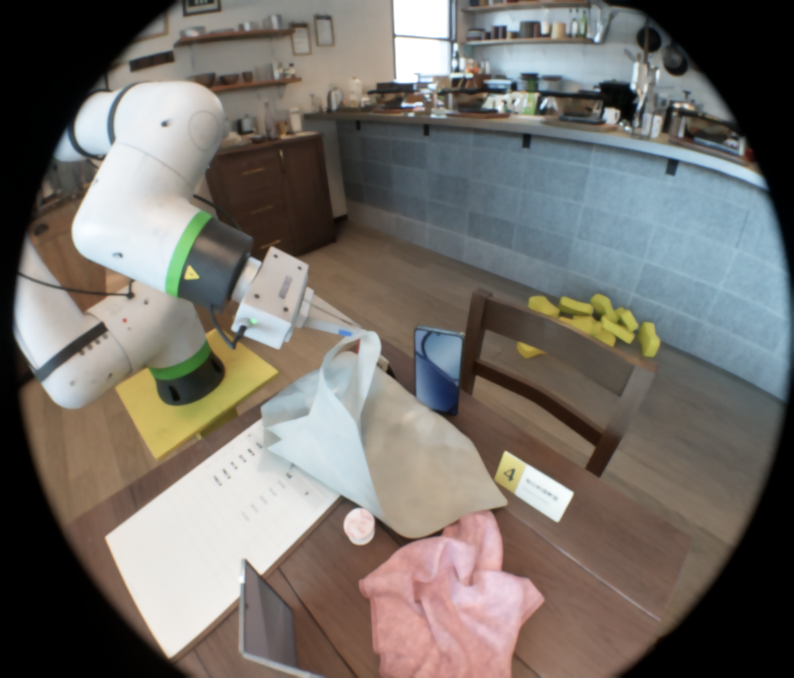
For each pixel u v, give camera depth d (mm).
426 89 3600
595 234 1871
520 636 334
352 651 331
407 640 336
